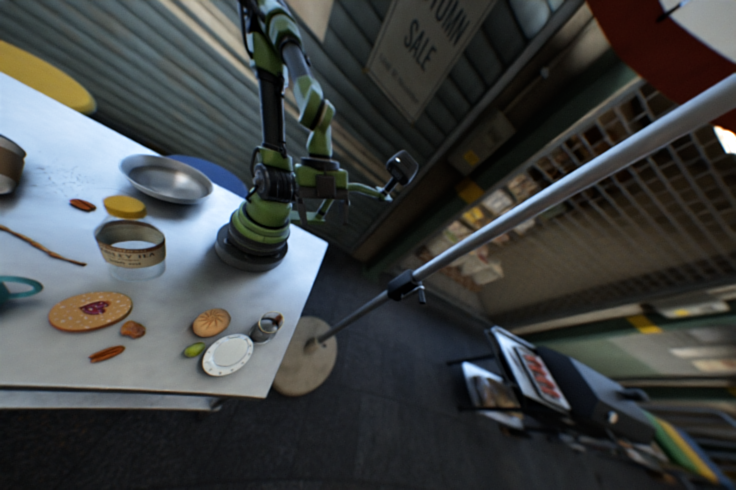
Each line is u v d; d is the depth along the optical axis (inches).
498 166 54.60
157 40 51.67
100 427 37.44
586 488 101.94
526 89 48.23
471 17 44.49
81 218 18.97
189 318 18.55
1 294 14.20
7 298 14.71
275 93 16.09
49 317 15.09
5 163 17.35
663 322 101.12
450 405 80.15
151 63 54.94
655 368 149.48
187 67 53.80
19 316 15.03
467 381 83.88
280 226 21.27
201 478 39.67
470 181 58.71
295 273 26.65
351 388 60.56
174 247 20.96
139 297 17.82
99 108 62.79
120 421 38.44
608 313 108.60
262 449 44.83
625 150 16.19
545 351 69.61
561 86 49.25
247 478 42.25
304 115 12.51
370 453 55.65
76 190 19.92
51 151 20.73
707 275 90.09
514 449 88.34
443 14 44.34
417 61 48.33
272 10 13.33
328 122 12.91
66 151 21.28
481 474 72.96
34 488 33.49
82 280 16.98
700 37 37.41
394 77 50.14
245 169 69.27
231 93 56.02
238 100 56.67
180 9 48.49
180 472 38.91
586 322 116.35
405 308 95.92
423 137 58.15
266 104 16.14
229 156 67.13
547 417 65.54
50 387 14.24
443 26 45.22
